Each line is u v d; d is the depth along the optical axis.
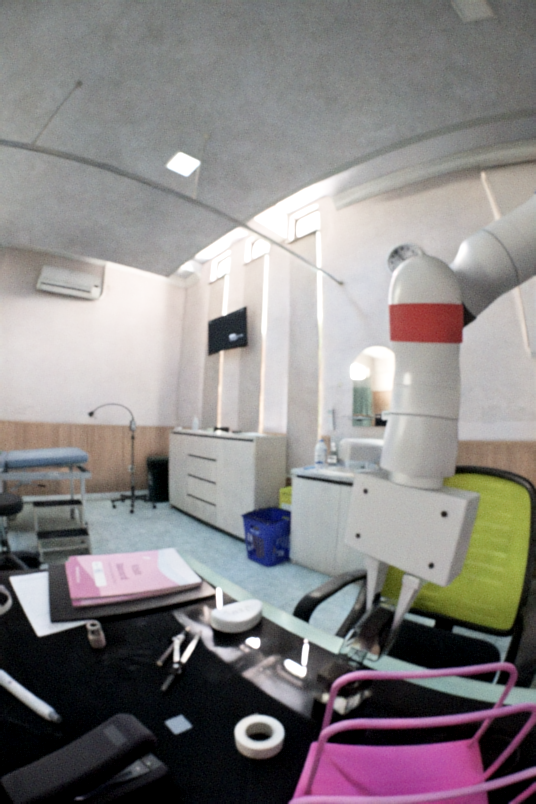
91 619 0.362
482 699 0.194
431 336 0.238
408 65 0.769
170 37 0.640
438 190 1.821
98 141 1.321
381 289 2.231
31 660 0.223
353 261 2.416
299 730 0.203
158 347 4.167
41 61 0.481
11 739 0.084
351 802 0.052
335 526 1.916
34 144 0.749
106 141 1.343
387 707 0.224
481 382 1.690
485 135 1.271
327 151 1.608
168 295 4.258
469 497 0.218
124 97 1.005
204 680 0.282
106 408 3.621
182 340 4.420
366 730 0.193
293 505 2.180
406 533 0.254
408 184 2.003
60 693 0.190
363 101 1.119
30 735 0.105
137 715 0.198
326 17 0.548
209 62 0.863
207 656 0.334
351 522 0.310
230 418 3.474
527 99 0.640
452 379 0.242
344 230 2.482
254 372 3.190
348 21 0.554
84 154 1.404
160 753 0.150
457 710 0.187
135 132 1.328
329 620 1.409
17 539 1.852
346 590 1.741
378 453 0.292
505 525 0.671
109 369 3.650
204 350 3.955
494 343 1.624
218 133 1.451
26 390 2.858
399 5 0.369
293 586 1.820
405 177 1.975
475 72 0.643
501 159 1.375
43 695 0.174
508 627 0.531
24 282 2.737
